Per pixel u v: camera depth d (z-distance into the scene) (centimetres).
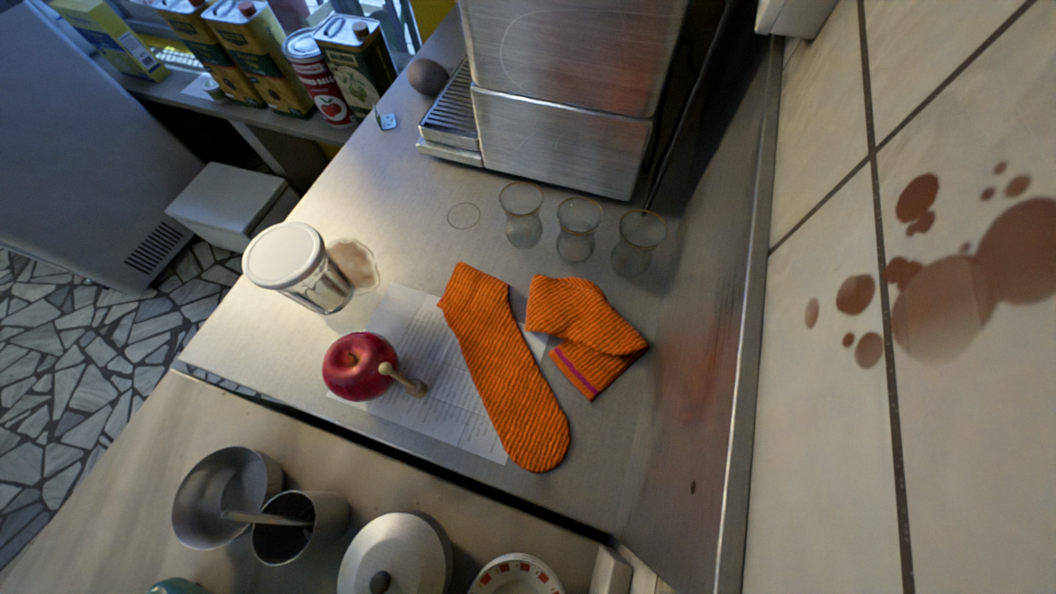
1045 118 9.4
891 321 12.2
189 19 101.7
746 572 16.0
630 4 32.6
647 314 47.5
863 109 17.8
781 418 16.8
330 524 36.1
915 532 9.5
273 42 105.4
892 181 14.2
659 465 28.7
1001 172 10.1
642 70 37.2
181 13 100.7
